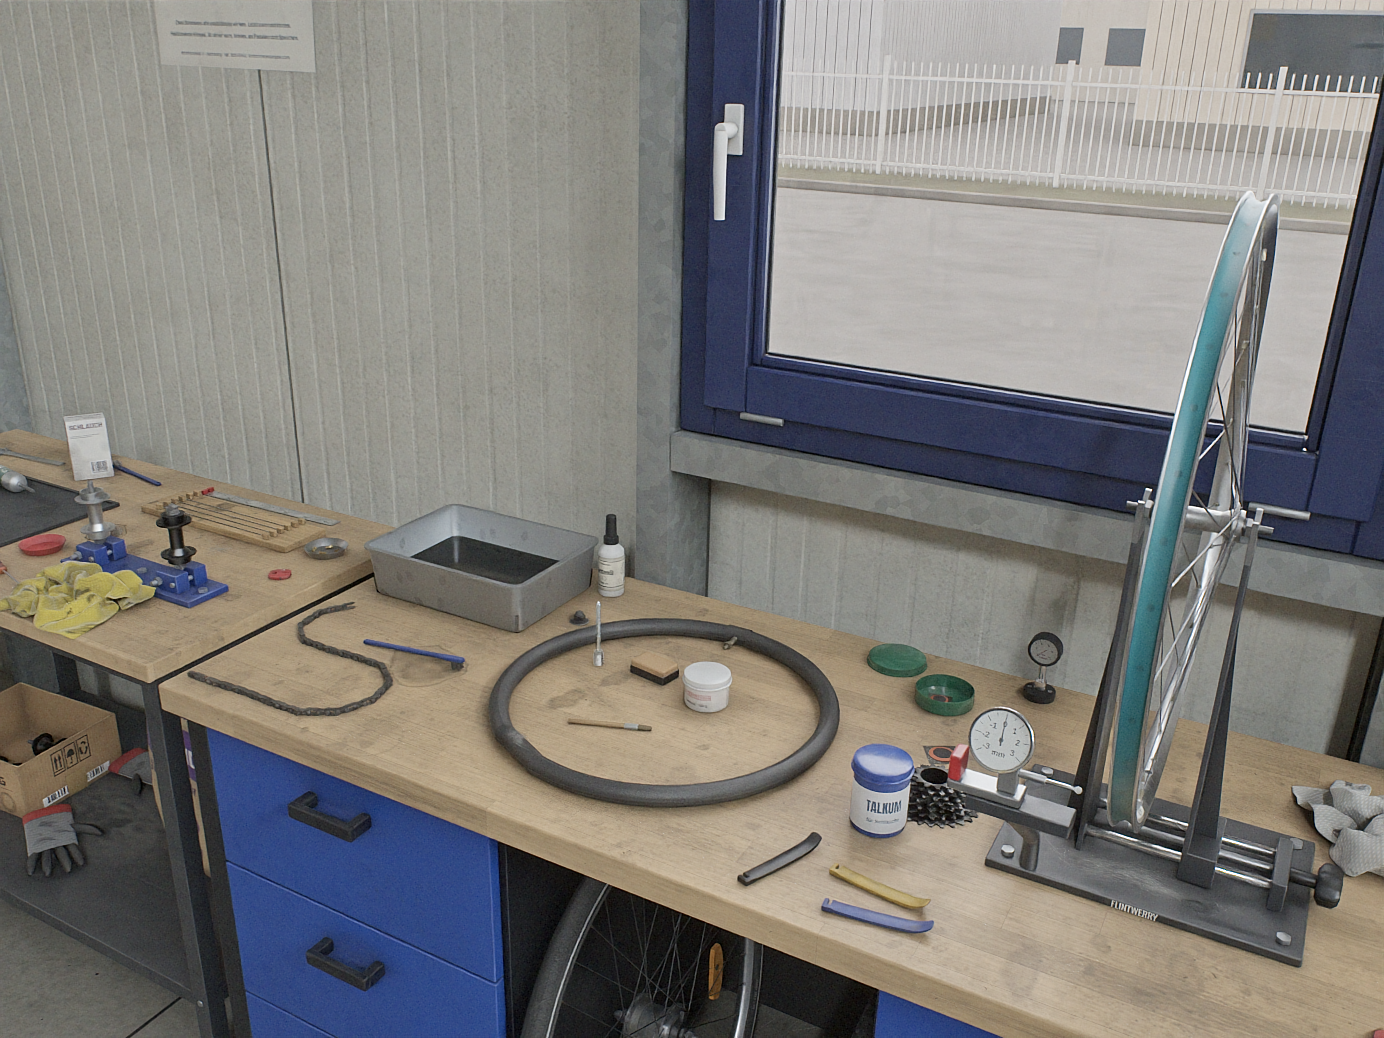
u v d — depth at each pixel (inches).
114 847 94.16
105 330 107.31
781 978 84.03
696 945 82.20
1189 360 36.79
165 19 91.81
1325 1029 43.72
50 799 98.50
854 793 53.83
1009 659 74.60
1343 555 59.32
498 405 88.02
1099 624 71.06
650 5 66.56
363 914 63.72
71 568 76.94
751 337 71.12
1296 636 65.82
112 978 91.82
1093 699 65.85
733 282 69.83
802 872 51.43
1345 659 64.98
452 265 86.00
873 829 53.54
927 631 76.77
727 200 68.37
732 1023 81.34
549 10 75.83
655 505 77.19
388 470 95.61
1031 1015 44.11
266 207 93.03
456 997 62.06
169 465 108.95
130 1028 87.25
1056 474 64.83
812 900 49.75
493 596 70.98
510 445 88.67
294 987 69.32
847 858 52.39
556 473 87.40
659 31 66.79
